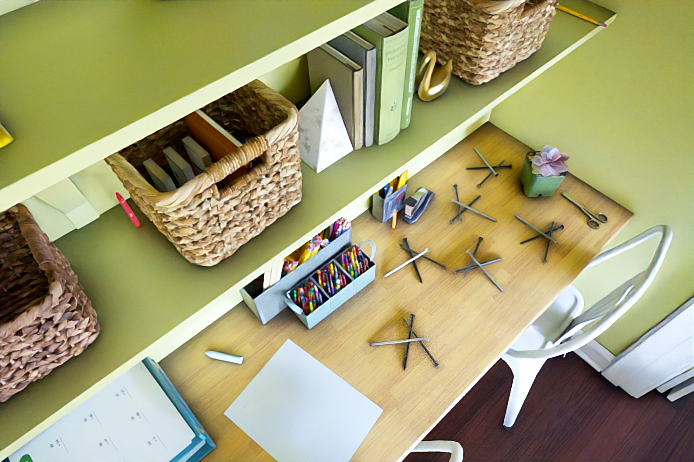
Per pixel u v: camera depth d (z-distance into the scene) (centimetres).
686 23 98.1
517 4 78.9
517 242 128.3
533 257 125.5
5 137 39.3
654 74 108.6
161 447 90.9
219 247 66.7
